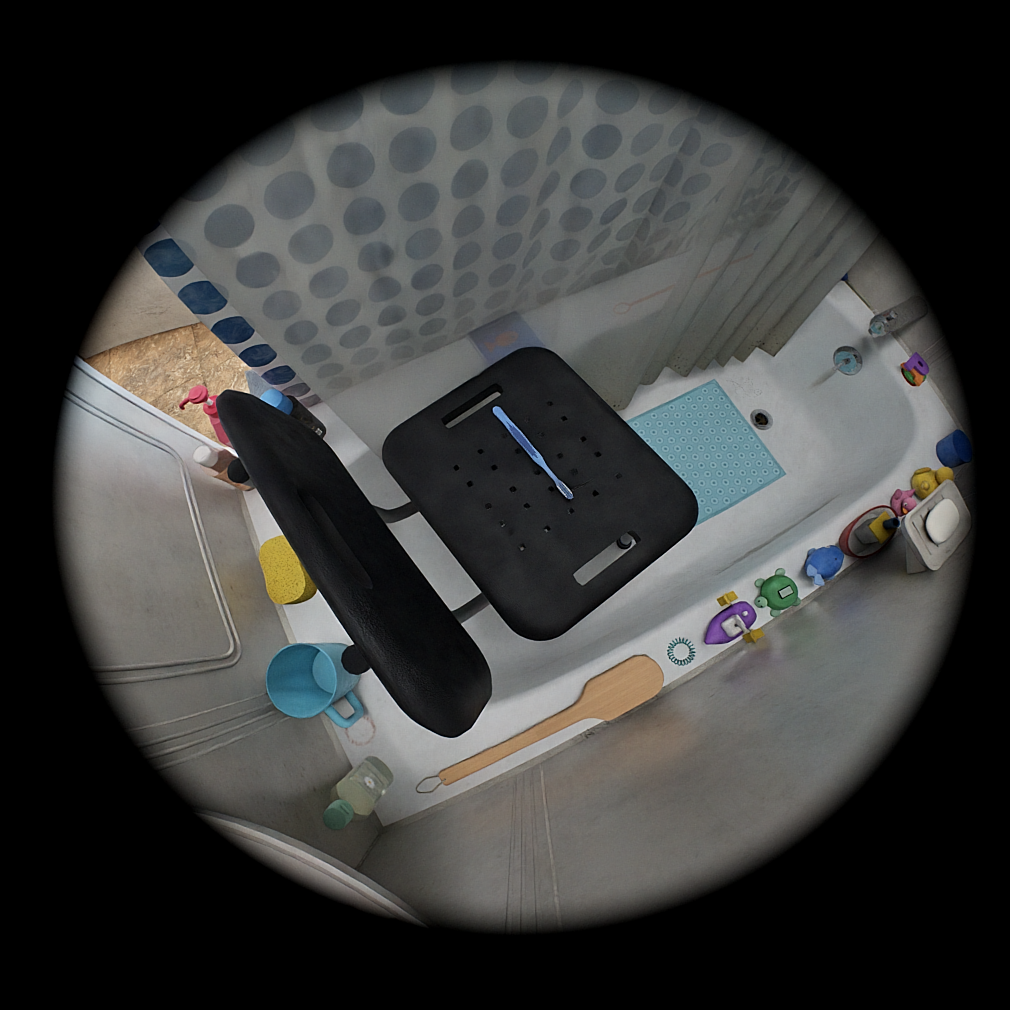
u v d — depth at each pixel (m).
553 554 0.544
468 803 0.572
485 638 0.961
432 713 0.247
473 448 0.591
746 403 1.128
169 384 1.279
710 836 0.278
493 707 0.646
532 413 0.605
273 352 0.573
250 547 0.707
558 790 0.491
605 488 0.570
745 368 1.160
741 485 1.054
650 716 0.581
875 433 0.910
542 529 0.556
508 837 0.424
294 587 0.659
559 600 0.523
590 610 0.526
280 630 0.664
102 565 0.374
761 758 0.345
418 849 0.480
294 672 0.609
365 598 0.274
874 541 0.667
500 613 0.527
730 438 1.093
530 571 0.537
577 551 0.545
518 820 0.455
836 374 0.963
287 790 0.462
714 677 0.596
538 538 0.552
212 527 0.622
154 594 0.435
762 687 0.481
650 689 0.607
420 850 0.475
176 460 0.605
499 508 0.565
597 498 0.566
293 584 0.661
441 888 0.362
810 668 0.456
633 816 0.361
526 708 0.642
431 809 0.596
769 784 0.302
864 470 0.878
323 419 0.798
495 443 0.594
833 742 0.303
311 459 0.383
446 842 0.472
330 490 0.374
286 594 0.656
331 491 0.374
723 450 1.083
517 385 0.616
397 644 0.264
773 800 0.279
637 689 0.608
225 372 1.283
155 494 0.520
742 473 1.064
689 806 0.333
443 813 0.572
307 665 0.646
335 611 0.265
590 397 0.607
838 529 0.714
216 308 0.441
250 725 0.473
